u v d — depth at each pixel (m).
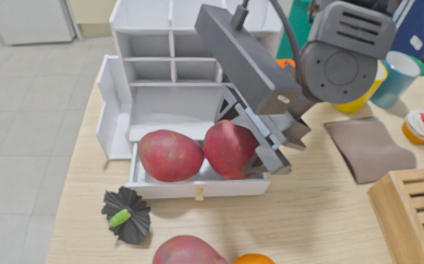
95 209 0.340
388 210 0.328
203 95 0.410
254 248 0.321
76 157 0.388
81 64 1.613
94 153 0.394
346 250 0.322
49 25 1.591
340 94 0.194
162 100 0.398
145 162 0.293
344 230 0.339
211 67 0.409
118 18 0.294
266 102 0.164
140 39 0.360
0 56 1.641
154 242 0.319
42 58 1.638
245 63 0.177
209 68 0.411
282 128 0.250
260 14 0.340
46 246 0.931
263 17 0.344
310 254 0.318
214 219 0.342
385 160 0.389
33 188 1.076
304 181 0.385
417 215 0.290
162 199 0.355
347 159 0.411
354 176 0.391
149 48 0.374
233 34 0.195
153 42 0.366
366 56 0.181
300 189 0.376
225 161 0.301
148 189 0.323
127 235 0.311
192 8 0.328
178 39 0.365
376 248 0.324
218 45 0.205
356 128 0.449
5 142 1.212
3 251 0.897
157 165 0.287
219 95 0.413
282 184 0.380
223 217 0.344
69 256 0.299
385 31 0.165
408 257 0.284
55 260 0.294
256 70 0.167
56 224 0.322
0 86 1.458
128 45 0.349
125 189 0.312
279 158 0.245
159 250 0.264
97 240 0.315
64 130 1.283
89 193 0.353
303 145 0.286
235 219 0.343
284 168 0.249
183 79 0.424
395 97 0.468
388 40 0.167
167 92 0.410
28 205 1.026
